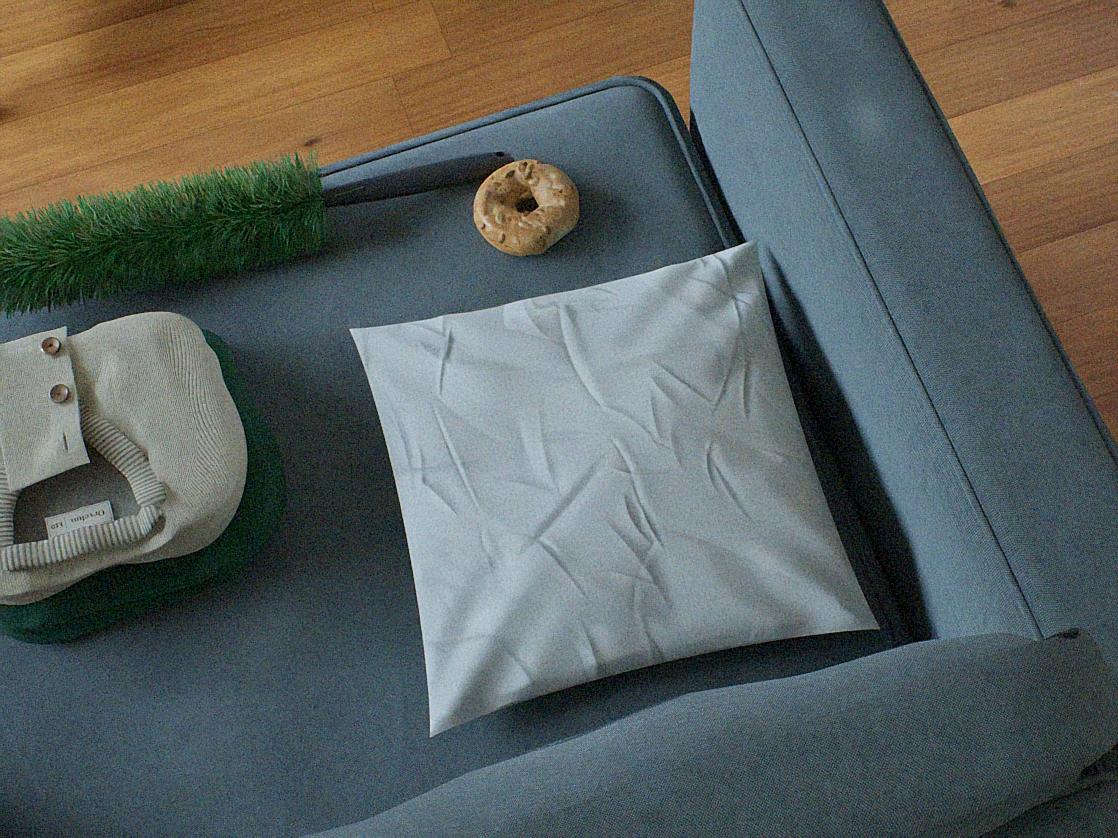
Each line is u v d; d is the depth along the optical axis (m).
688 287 1.271
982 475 1.082
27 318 1.346
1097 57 1.931
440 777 1.184
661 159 1.395
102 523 1.172
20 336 1.339
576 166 1.388
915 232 1.151
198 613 1.245
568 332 1.244
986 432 1.090
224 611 1.245
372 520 1.268
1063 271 1.821
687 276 1.282
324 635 1.234
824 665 1.216
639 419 1.196
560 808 0.818
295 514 1.273
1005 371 1.107
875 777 0.803
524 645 1.159
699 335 1.235
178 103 1.937
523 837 0.793
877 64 1.207
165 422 1.184
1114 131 1.891
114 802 1.181
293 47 1.964
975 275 1.136
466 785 0.860
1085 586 1.046
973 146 1.887
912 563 1.238
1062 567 1.052
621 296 1.265
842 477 1.355
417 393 1.239
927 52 1.940
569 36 1.961
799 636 1.186
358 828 0.847
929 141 1.181
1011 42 1.943
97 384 1.196
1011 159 1.879
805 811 0.798
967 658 0.849
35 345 1.208
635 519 1.171
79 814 1.178
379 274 1.341
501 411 1.216
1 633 1.224
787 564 1.178
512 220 1.331
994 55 1.936
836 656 1.220
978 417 1.095
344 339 1.313
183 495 1.167
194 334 1.211
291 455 1.289
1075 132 1.892
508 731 1.196
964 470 1.093
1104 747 0.820
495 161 1.365
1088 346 1.784
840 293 1.181
